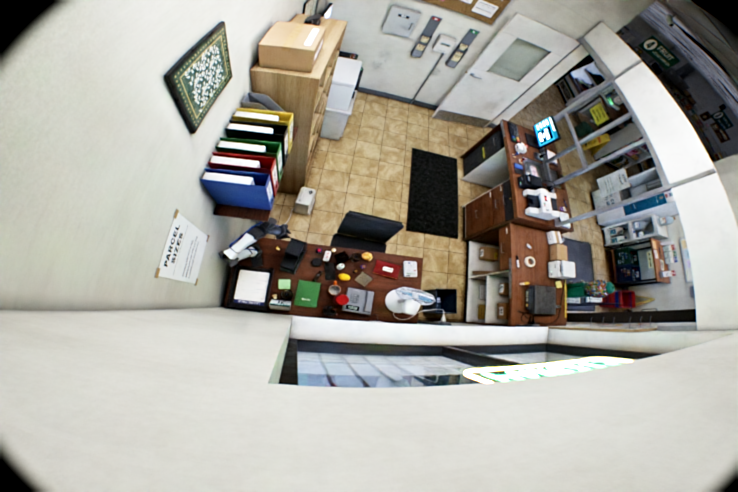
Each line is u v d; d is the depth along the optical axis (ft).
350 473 0.364
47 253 1.152
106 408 0.395
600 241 13.009
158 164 2.284
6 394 0.255
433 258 9.845
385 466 0.396
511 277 7.440
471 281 9.701
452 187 10.893
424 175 10.669
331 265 6.337
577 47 6.644
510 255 7.660
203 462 0.320
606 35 5.268
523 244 7.856
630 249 11.940
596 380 0.996
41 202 1.033
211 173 3.426
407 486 0.330
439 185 10.738
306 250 6.296
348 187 9.660
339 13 6.765
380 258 6.729
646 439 0.384
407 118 11.328
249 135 3.812
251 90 4.129
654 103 4.476
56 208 1.170
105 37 0.913
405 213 10.002
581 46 6.635
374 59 9.037
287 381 1.984
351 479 0.344
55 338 0.729
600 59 5.732
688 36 5.062
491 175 10.461
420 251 9.775
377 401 0.787
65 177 1.179
